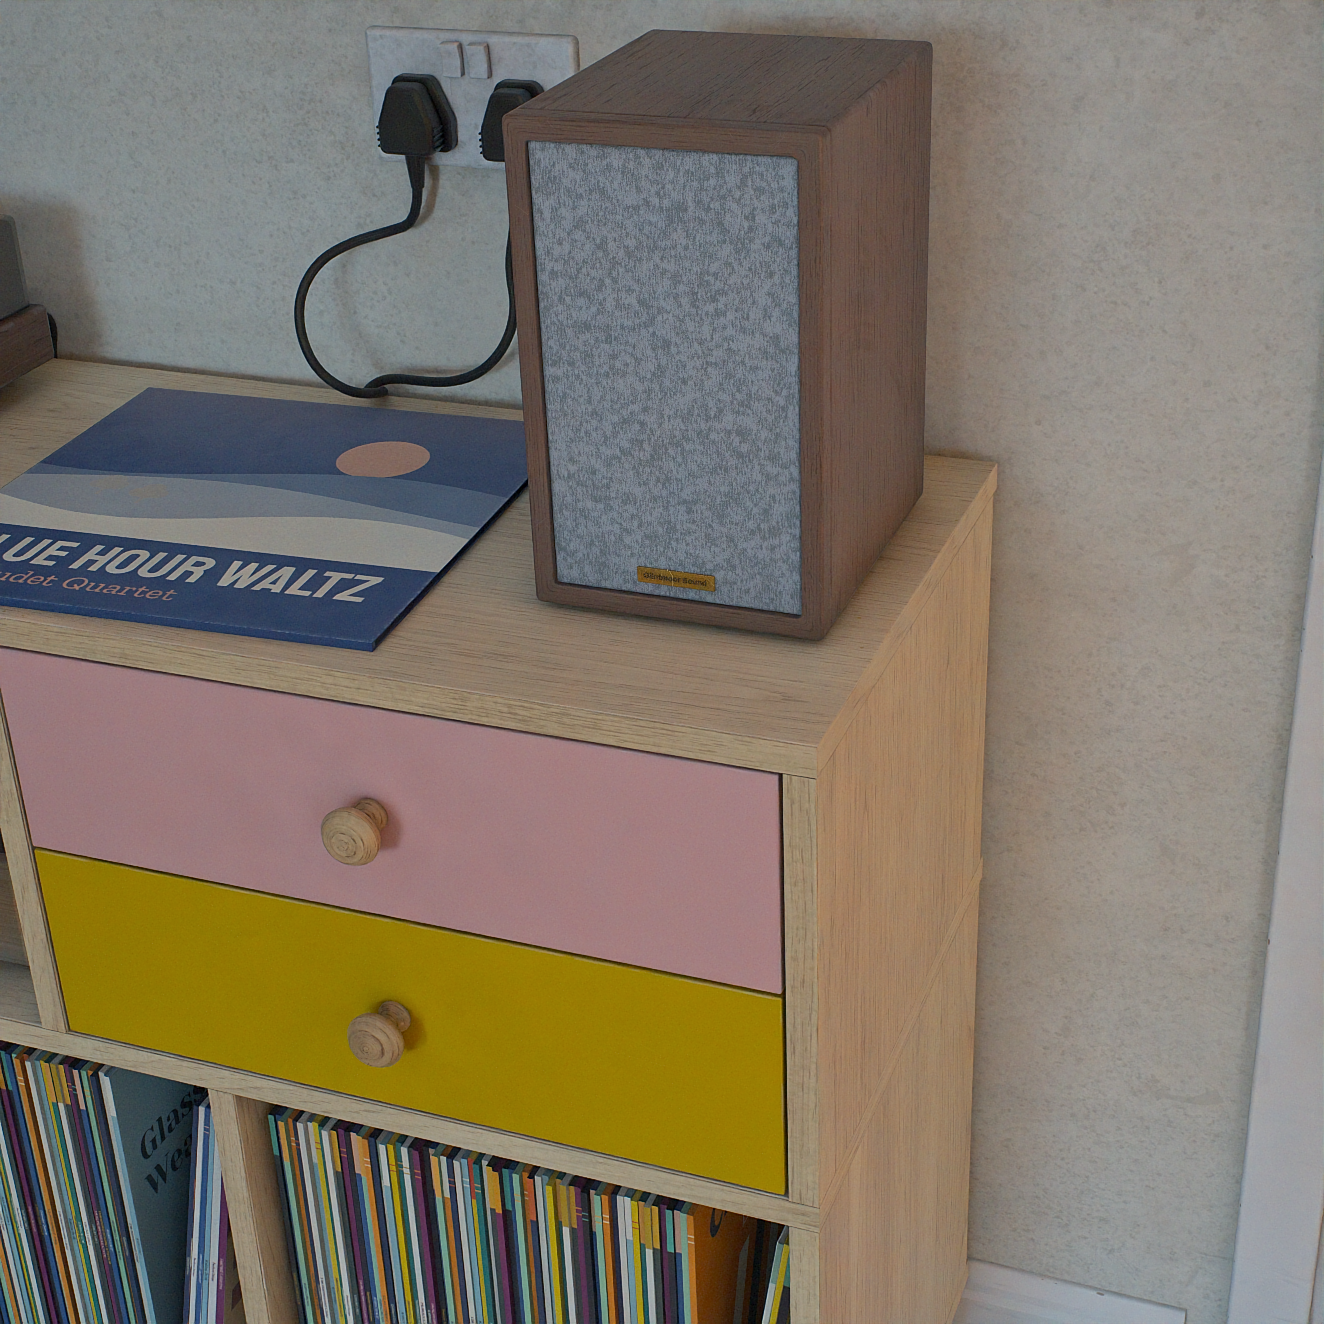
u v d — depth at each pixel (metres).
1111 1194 1.604
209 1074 1.317
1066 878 1.494
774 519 1.117
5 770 1.261
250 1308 1.404
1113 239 1.282
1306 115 1.211
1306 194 1.231
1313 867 1.402
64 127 1.515
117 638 1.183
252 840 1.216
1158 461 1.334
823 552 1.113
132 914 1.279
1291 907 1.421
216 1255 1.425
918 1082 1.387
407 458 1.376
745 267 1.059
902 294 1.187
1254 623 1.359
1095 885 1.488
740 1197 1.202
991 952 1.545
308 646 1.163
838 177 1.045
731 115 1.048
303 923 1.231
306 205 1.472
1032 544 1.390
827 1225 1.207
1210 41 1.212
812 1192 1.181
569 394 1.128
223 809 1.214
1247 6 1.197
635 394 1.114
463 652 1.151
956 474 1.335
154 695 1.193
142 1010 1.314
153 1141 1.450
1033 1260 1.660
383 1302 1.388
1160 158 1.251
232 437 1.418
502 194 1.414
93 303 1.575
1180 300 1.284
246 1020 1.285
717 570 1.144
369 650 1.155
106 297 1.568
